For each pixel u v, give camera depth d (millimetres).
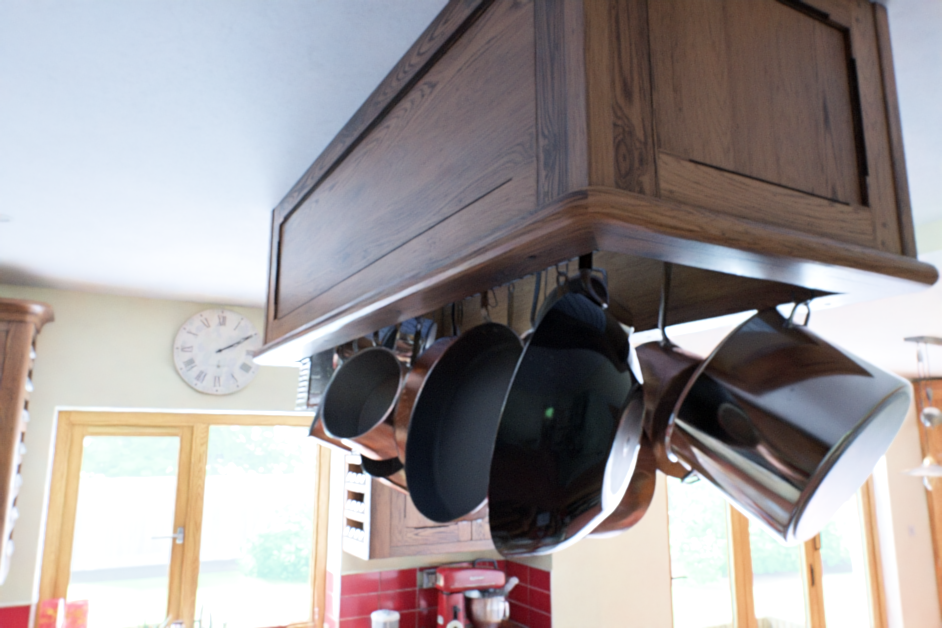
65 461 3003
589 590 3486
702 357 1132
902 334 3498
